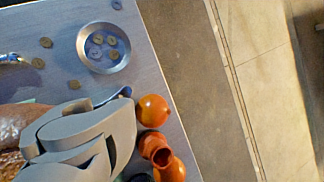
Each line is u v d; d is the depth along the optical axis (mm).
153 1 1284
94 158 130
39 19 302
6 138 194
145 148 333
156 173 349
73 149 128
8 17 286
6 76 288
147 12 1270
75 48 310
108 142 173
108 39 341
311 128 2124
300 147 2054
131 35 365
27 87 300
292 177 2021
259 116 1760
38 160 118
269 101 1808
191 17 1413
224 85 1573
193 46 1431
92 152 132
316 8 2061
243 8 1616
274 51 1804
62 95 321
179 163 354
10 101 291
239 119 1662
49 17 307
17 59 274
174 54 1368
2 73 286
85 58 327
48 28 308
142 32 373
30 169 105
